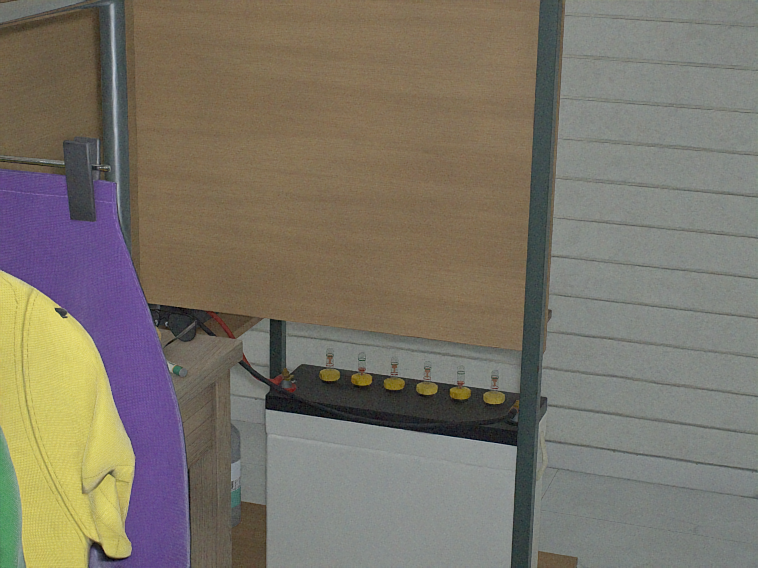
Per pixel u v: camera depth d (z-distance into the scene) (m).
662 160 3.903
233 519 3.222
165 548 1.205
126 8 2.135
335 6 2.494
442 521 2.857
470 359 4.226
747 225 3.879
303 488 2.934
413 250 2.567
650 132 3.894
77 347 1.027
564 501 4.024
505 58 2.427
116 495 1.059
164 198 2.692
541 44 2.372
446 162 2.506
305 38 2.526
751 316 3.951
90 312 1.170
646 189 3.937
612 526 3.886
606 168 3.956
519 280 2.521
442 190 2.521
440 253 2.553
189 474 2.859
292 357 4.403
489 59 2.436
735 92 3.799
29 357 1.035
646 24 3.824
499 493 2.803
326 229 2.608
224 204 2.657
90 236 1.154
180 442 1.194
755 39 3.749
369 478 2.882
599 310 4.066
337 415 2.775
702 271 3.960
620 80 3.882
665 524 3.904
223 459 2.616
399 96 2.501
